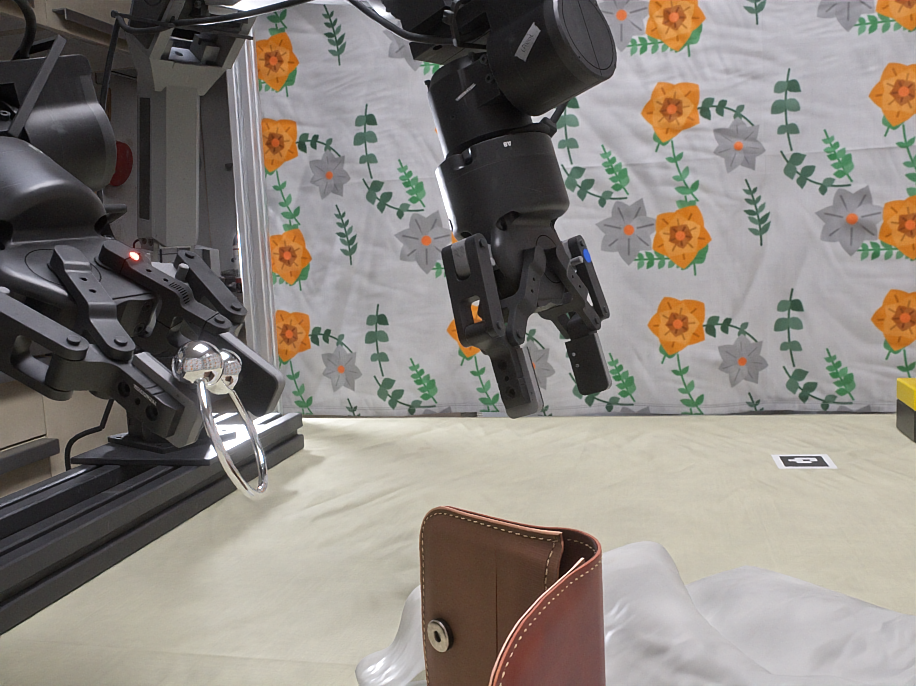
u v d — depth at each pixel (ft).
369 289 3.659
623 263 3.458
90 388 1.125
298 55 3.657
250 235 3.633
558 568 1.076
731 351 3.372
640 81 3.357
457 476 2.700
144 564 2.062
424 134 3.563
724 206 3.306
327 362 3.775
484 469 2.766
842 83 3.201
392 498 2.502
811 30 3.206
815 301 3.314
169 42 2.387
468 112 1.716
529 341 3.549
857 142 3.205
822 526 2.076
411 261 3.627
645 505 2.315
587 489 2.489
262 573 1.969
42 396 4.641
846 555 1.886
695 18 3.251
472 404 3.696
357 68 3.573
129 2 6.963
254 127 3.575
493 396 3.665
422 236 3.615
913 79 3.117
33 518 2.148
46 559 1.828
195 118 2.534
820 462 2.629
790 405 3.391
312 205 3.718
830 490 2.352
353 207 3.644
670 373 3.432
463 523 1.174
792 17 3.211
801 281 3.320
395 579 1.895
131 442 2.641
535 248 1.702
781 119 3.264
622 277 3.466
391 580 1.890
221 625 1.702
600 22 1.671
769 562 1.874
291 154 3.718
